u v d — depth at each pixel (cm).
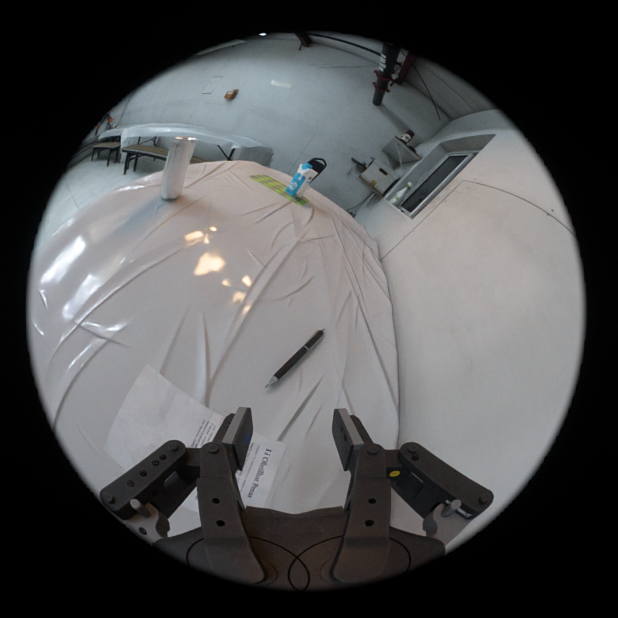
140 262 17.0
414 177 99.3
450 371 22.9
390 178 115.8
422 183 96.0
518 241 14.2
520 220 12.7
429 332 32.2
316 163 150.6
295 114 129.4
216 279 23.5
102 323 10.6
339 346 29.6
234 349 19.9
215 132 111.1
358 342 33.0
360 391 26.5
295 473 14.5
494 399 12.3
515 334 13.0
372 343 34.6
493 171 19.0
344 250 54.5
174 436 10.7
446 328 28.3
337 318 33.3
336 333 30.9
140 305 15.0
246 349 20.7
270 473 13.3
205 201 31.7
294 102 113.7
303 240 43.3
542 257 7.8
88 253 10.5
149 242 19.1
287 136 157.0
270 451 15.0
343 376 26.4
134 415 9.1
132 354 12.1
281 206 49.4
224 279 24.3
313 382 23.1
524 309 12.1
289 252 36.8
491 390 13.6
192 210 28.0
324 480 15.1
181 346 16.3
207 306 20.7
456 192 38.8
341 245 55.5
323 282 37.4
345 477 16.4
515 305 14.2
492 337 17.5
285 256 35.2
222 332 20.1
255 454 14.0
